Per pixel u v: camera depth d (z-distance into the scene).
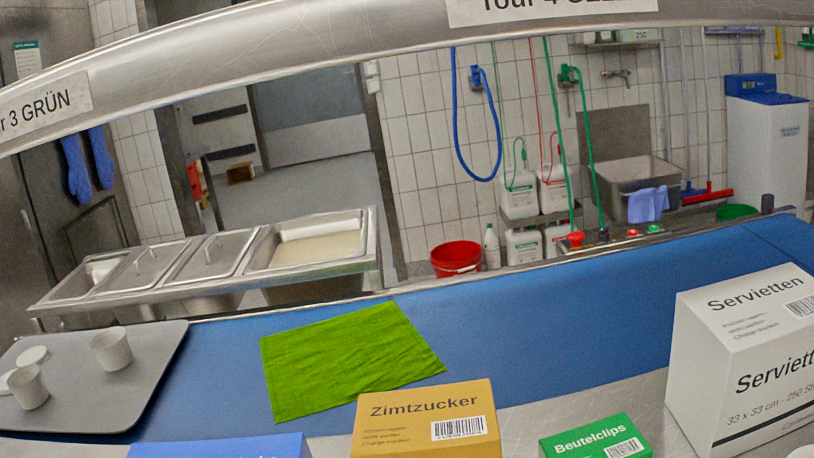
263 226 1.348
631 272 0.944
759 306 0.435
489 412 0.447
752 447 0.430
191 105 6.353
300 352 0.871
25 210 1.774
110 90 0.230
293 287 1.084
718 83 2.814
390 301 1.003
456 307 0.943
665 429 0.504
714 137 2.921
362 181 5.411
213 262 1.151
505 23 0.235
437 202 2.938
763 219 1.034
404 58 2.684
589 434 0.480
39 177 1.910
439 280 1.044
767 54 2.766
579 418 0.559
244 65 0.233
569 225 2.840
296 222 1.346
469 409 0.456
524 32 0.237
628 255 1.012
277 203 5.151
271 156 6.712
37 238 1.850
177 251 1.250
